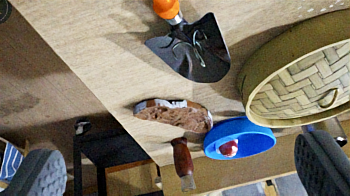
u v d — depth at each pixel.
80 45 0.384
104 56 0.409
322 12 0.410
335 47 0.412
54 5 0.328
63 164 0.131
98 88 0.467
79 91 1.972
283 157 0.744
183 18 0.354
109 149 2.320
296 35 0.415
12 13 1.387
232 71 0.491
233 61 0.469
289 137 0.764
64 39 0.371
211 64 0.462
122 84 0.469
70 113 2.172
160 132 0.632
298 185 0.787
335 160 0.102
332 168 0.099
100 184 2.549
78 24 0.355
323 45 0.393
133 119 0.567
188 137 0.678
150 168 2.786
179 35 0.379
